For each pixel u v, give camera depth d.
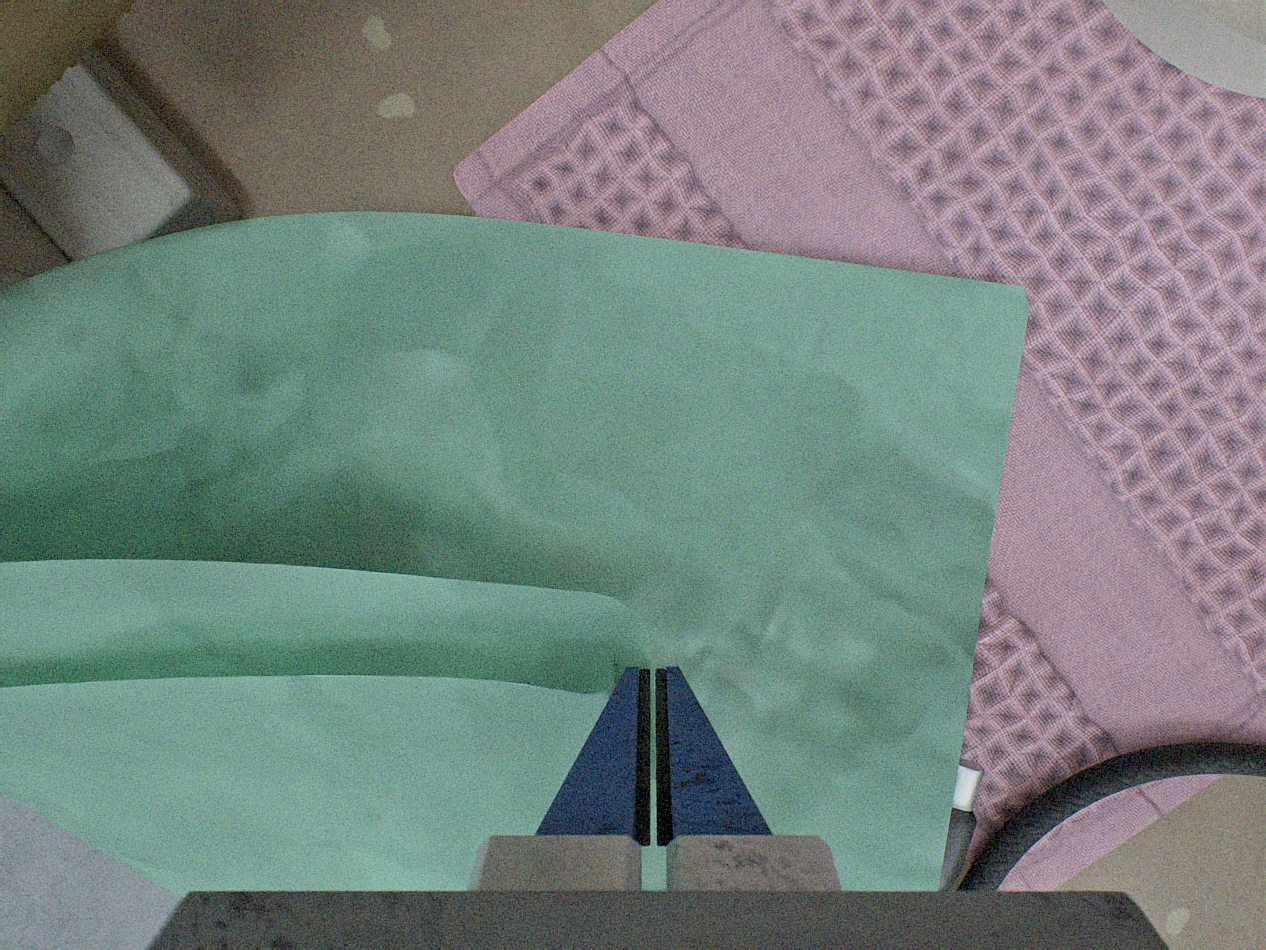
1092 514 0.187
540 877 0.086
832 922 0.069
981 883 0.189
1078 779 0.188
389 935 0.068
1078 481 0.186
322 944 0.067
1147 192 0.180
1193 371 0.183
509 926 0.069
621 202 0.182
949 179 0.180
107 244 0.166
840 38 0.178
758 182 0.180
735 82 0.179
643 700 0.136
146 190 0.165
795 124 0.179
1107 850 0.195
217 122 0.185
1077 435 0.185
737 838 0.091
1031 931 0.068
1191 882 0.199
